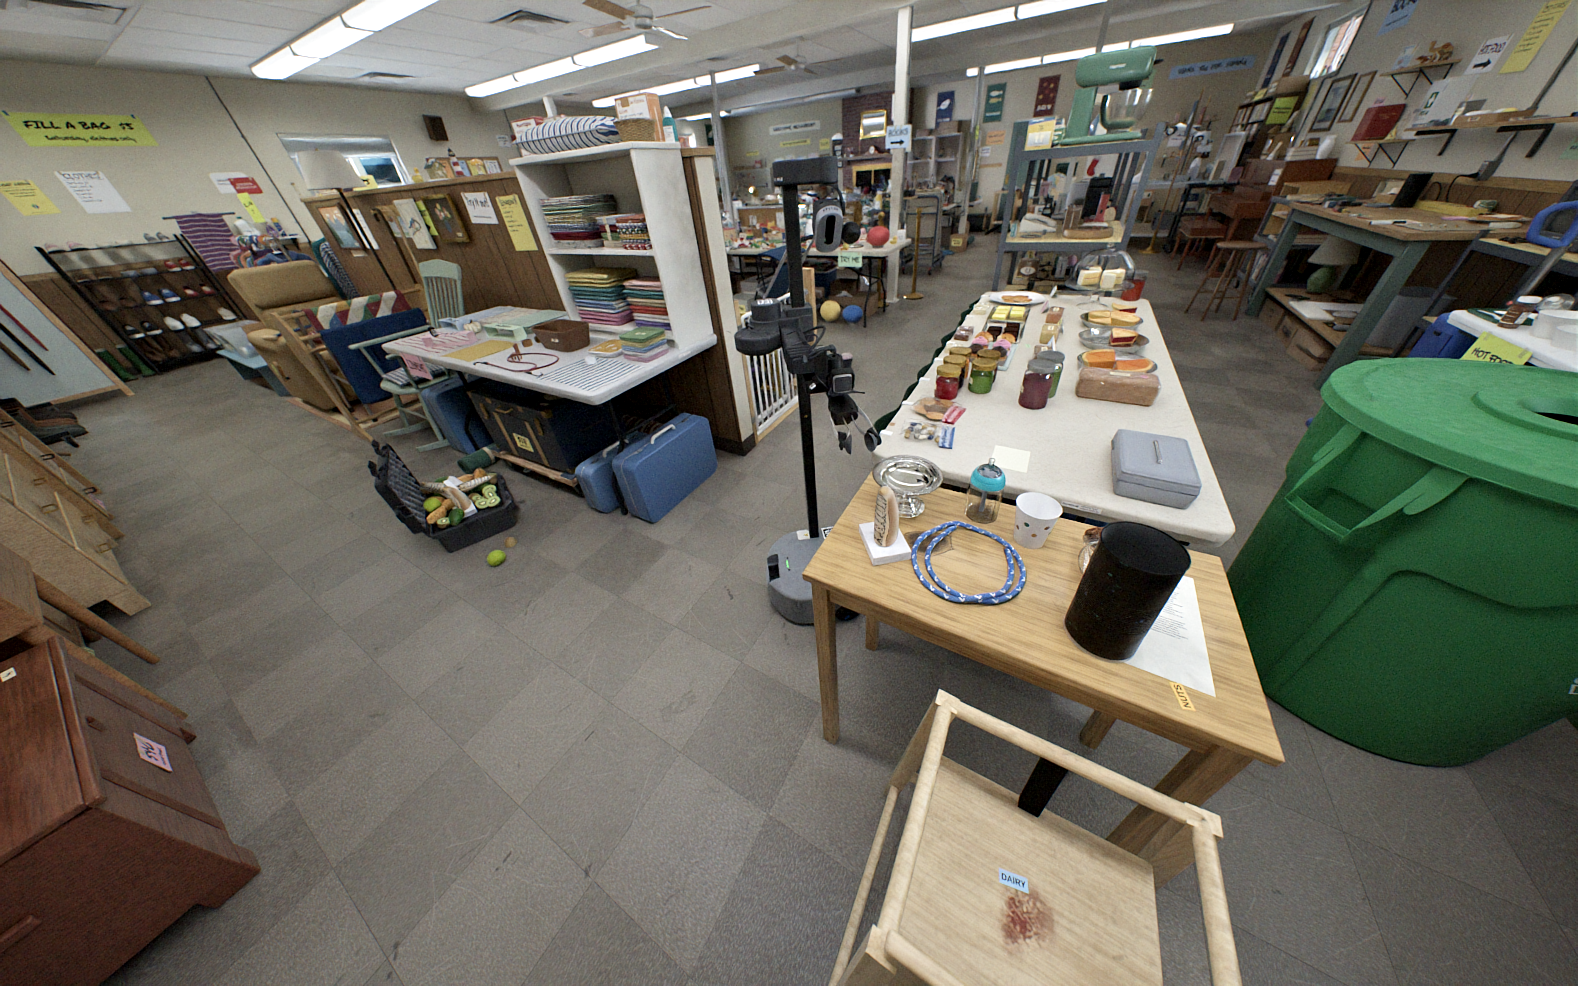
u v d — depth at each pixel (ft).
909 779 3.074
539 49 15.764
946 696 2.131
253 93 16.635
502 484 7.345
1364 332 8.164
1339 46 16.119
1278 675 3.915
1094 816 3.464
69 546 5.470
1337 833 3.281
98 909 2.842
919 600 2.534
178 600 6.158
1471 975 2.696
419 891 3.368
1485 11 9.688
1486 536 2.663
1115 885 2.001
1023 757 3.837
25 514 5.194
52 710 3.233
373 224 10.770
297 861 3.578
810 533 5.551
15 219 13.381
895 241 13.542
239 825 3.819
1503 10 9.234
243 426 11.173
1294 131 16.421
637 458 6.325
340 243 12.021
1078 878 2.028
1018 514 2.741
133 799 3.056
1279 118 17.857
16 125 13.102
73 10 10.133
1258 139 18.407
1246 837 3.298
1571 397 2.969
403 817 3.784
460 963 3.035
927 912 1.970
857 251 13.049
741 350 3.808
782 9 13.764
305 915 3.299
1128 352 4.947
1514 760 3.577
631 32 14.802
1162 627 2.286
